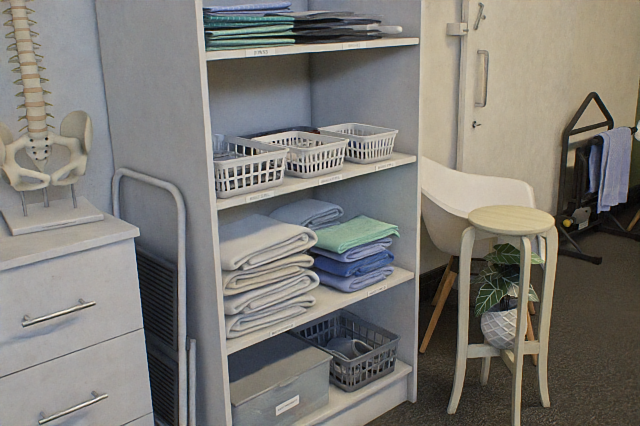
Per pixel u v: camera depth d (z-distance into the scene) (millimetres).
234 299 1802
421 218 3110
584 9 3713
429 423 2269
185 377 1816
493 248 2300
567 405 2351
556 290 3300
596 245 3901
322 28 1997
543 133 3548
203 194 1643
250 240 1852
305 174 1859
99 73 1948
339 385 2214
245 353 2120
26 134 1696
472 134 3122
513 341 2187
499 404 2367
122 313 1686
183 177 1700
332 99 2368
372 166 2000
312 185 1852
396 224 2261
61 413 1583
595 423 2246
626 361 2630
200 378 1870
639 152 4590
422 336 2871
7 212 1749
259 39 1668
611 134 3593
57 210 1756
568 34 3514
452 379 2533
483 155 3217
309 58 2413
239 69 2223
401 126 2151
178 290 1756
